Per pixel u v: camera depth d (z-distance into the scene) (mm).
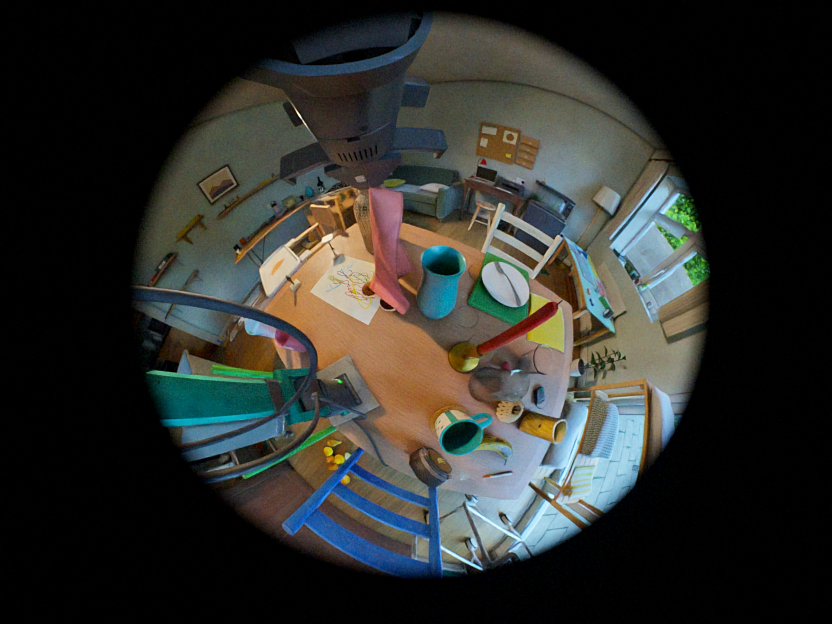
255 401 61
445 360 330
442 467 129
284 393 109
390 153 79
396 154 81
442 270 328
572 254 977
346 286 449
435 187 1706
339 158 56
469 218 2173
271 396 84
